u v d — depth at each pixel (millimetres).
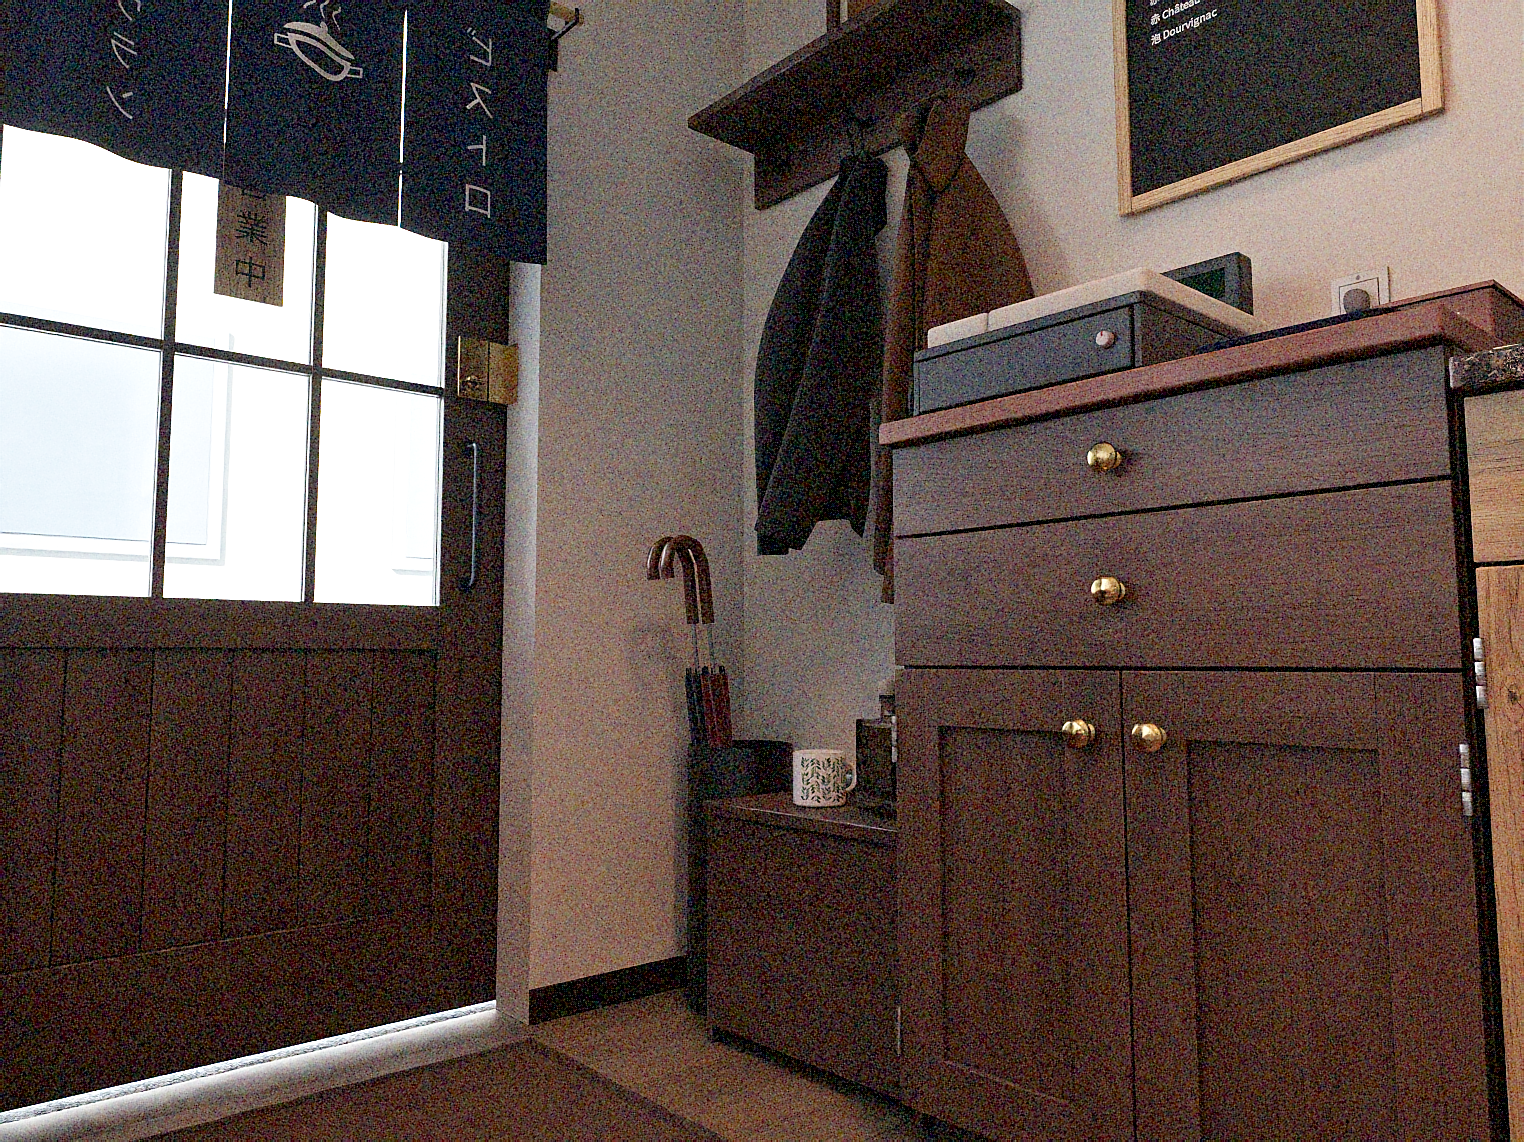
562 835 1990
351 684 1893
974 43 1903
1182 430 1139
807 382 1875
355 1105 1556
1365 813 993
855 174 2017
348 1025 1842
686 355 2259
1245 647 1076
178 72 1578
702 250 2308
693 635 2052
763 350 1982
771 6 2362
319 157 1696
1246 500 1201
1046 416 1261
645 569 2154
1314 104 1464
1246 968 1066
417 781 1959
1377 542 991
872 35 1894
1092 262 1725
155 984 1657
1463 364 930
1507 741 908
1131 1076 1141
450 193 1849
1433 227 1361
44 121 1459
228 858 1745
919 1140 1457
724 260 2347
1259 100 1521
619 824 2073
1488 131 1322
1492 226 1313
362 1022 1857
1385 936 975
